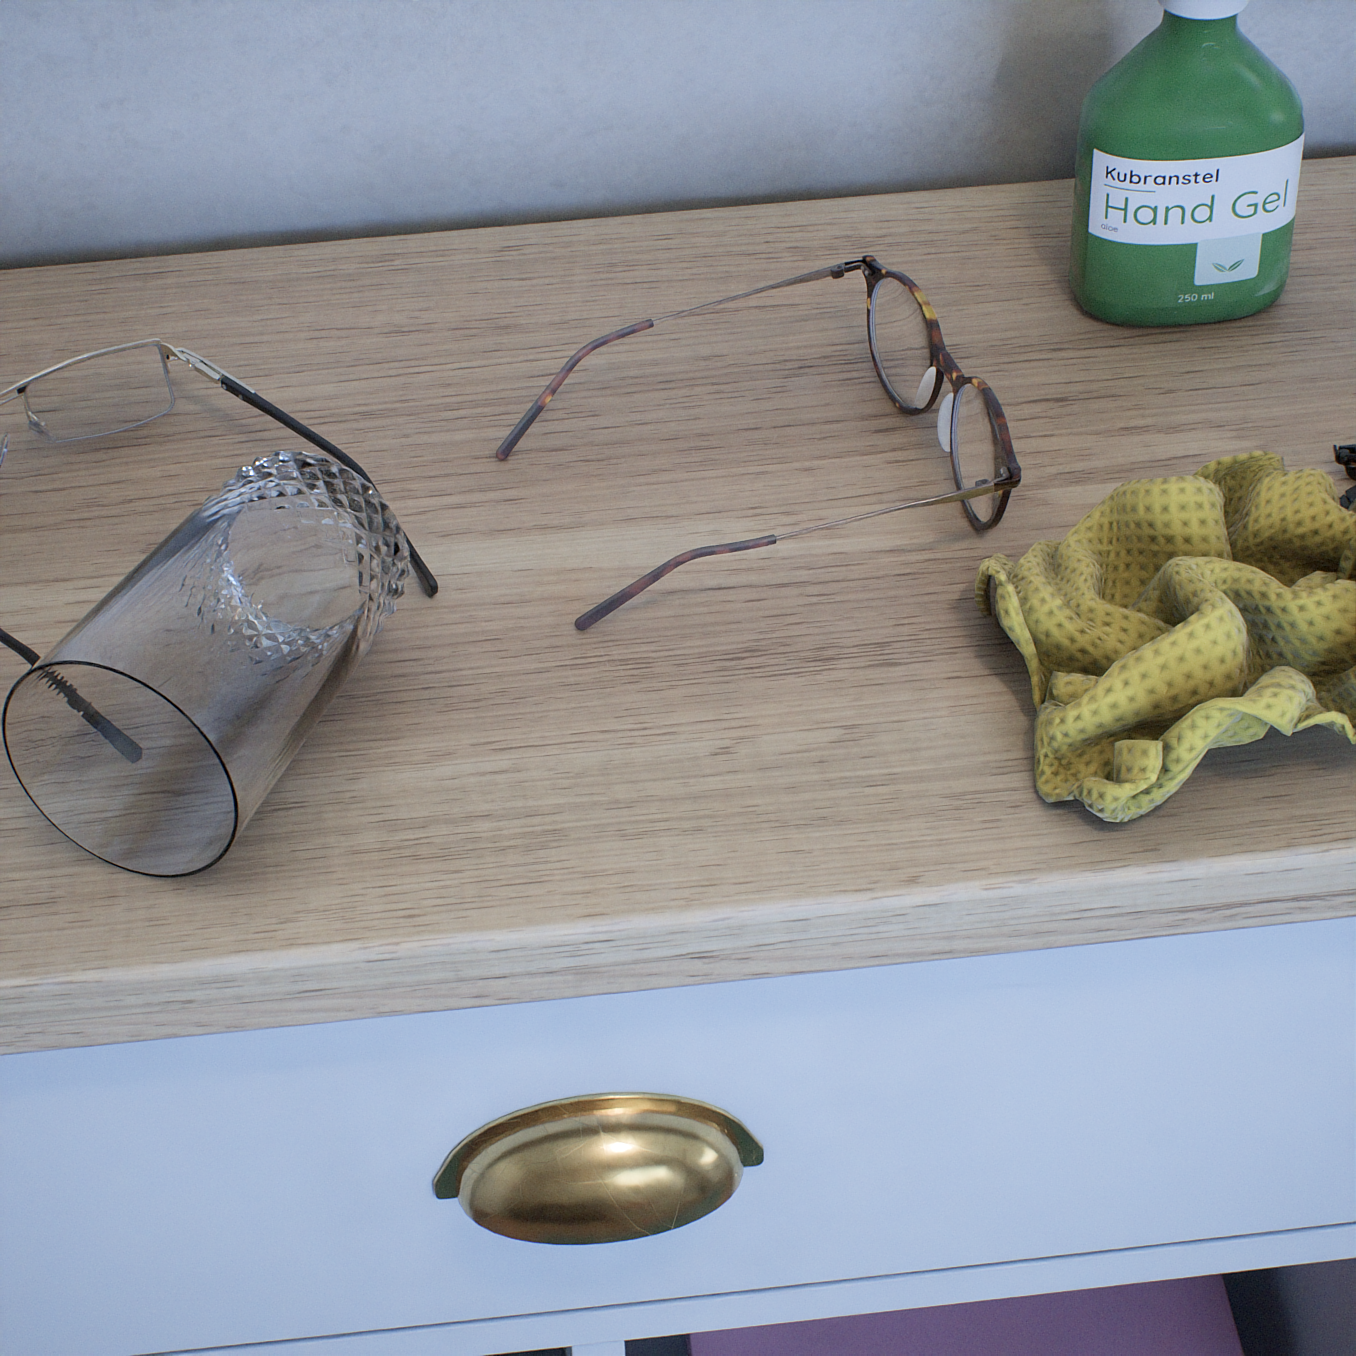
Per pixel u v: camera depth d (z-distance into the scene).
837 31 1.107
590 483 1.000
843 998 0.899
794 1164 0.946
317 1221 0.938
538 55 1.100
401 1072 0.898
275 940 0.840
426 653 0.935
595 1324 0.990
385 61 1.094
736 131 1.130
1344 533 0.921
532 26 1.092
